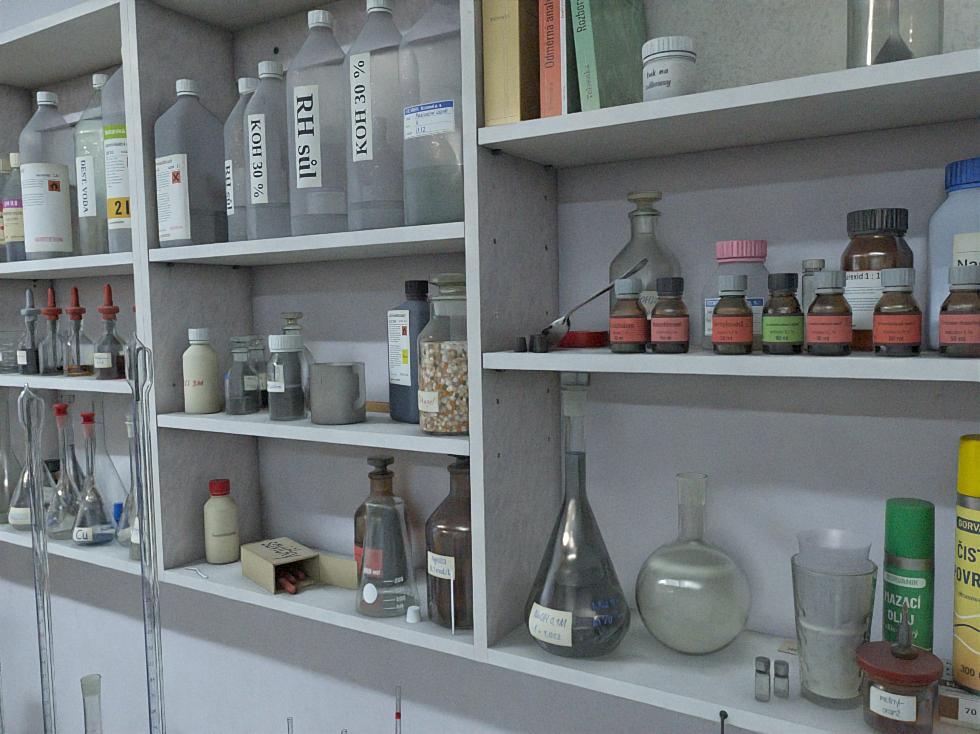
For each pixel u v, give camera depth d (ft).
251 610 4.727
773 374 2.434
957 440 2.760
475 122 2.915
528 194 3.259
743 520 3.167
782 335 2.481
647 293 2.968
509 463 3.176
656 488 3.347
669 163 3.217
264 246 3.532
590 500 3.512
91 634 5.624
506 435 3.151
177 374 4.118
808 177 2.948
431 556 3.265
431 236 3.058
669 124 2.654
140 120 3.909
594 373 3.457
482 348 2.985
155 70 3.970
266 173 3.548
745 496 3.156
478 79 2.920
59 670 5.877
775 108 2.464
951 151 2.707
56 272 4.704
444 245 3.331
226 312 4.376
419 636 3.230
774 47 2.966
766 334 2.517
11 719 6.296
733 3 3.031
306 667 4.519
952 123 2.699
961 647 2.463
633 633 3.174
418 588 3.736
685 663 2.899
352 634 4.315
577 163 3.340
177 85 3.917
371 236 3.212
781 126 2.717
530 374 3.308
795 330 2.478
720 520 3.215
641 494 3.384
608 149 3.055
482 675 3.885
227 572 4.022
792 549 3.076
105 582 5.488
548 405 3.452
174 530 4.124
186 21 4.117
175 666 5.148
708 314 2.864
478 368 2.987
